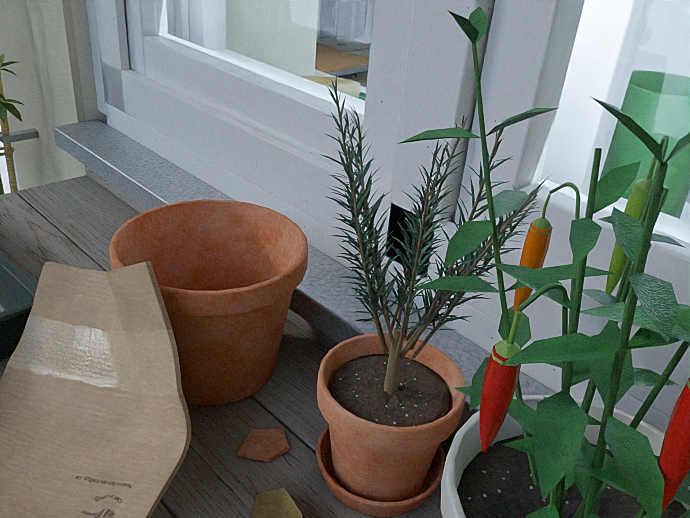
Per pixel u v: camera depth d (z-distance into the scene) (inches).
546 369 20.67
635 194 13.05
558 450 9.61
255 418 22.31
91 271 23.03
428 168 21.58
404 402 18.61
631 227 8.24
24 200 34.65
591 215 8.71
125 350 20.82
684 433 8.68
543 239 13.78
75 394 21.13
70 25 35.06
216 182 31.26
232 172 30.01
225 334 20.55
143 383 19.66
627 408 19.01
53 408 21.10
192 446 21.02
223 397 22.50
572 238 8.30
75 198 35.27
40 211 33.74
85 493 18.18
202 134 30.83
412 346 17.72
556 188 13.26
